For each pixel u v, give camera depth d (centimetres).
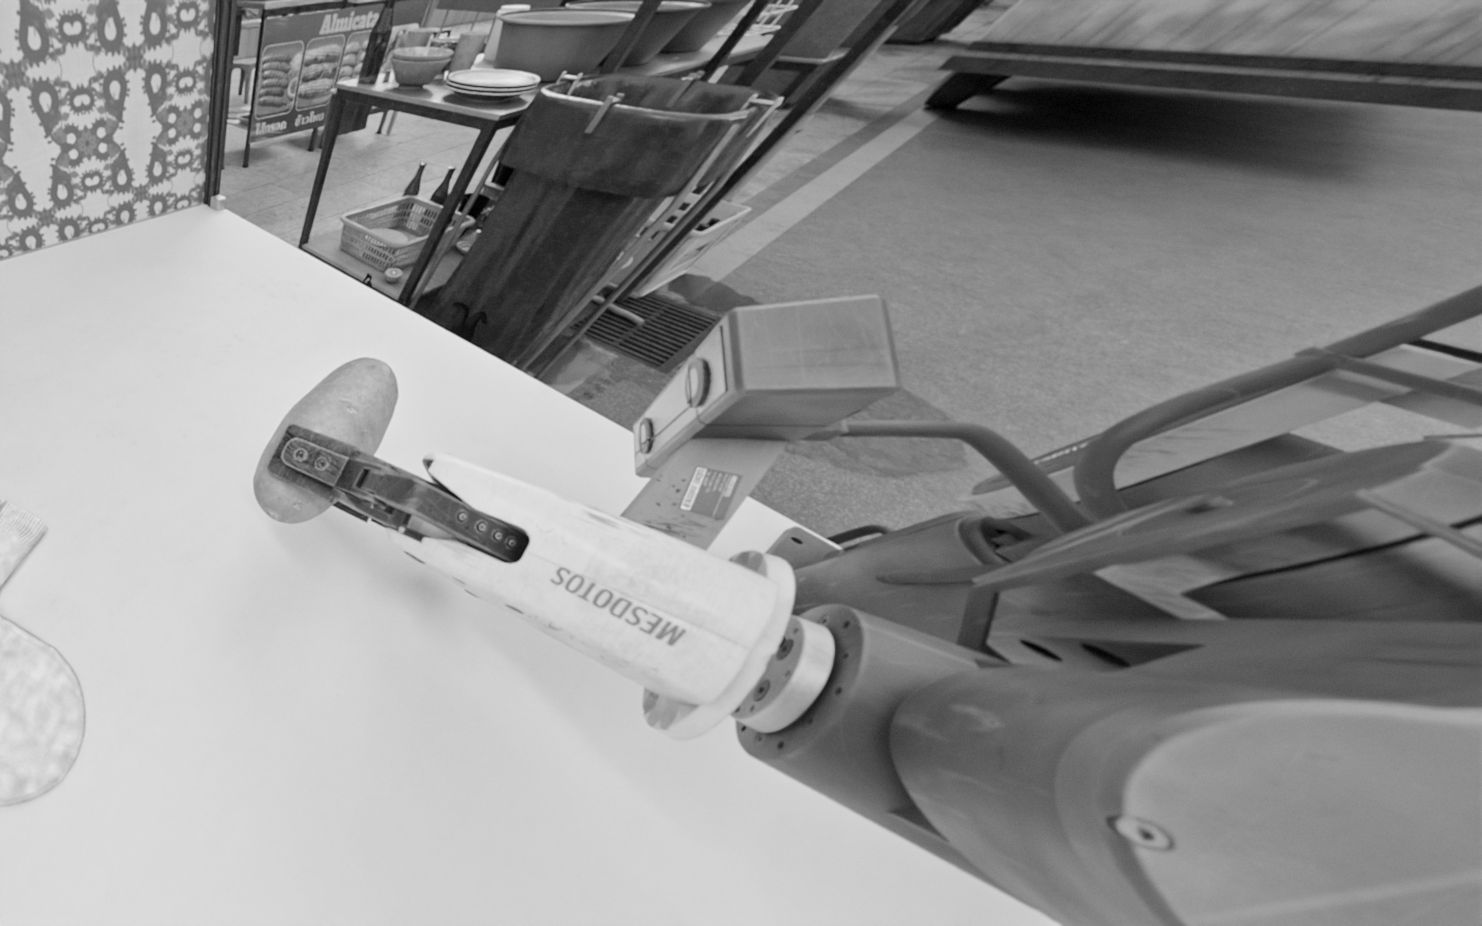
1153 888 6.5
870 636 11.8
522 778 20.3
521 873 18.3
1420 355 12.1
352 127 144.9
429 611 25.6
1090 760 7.2
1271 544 9.1
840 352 11.3
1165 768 6.7
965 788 8.9
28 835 19.8
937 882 17.6
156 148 59.2
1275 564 9.1
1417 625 7.1
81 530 30.3
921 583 19.6
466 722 21.9
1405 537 8.4
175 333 45.7
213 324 46.5
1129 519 11.8
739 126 75.2
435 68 111.1
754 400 12.4
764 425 13.6
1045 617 11.9
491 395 37.4
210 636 25.2
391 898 17.9
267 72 248.3
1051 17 235.1
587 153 85.2
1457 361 11.8
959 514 21.7
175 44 51.8
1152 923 6.6
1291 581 9.0
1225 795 6.4
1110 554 10.3
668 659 12.6
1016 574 11.5
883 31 104.0
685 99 90.8
